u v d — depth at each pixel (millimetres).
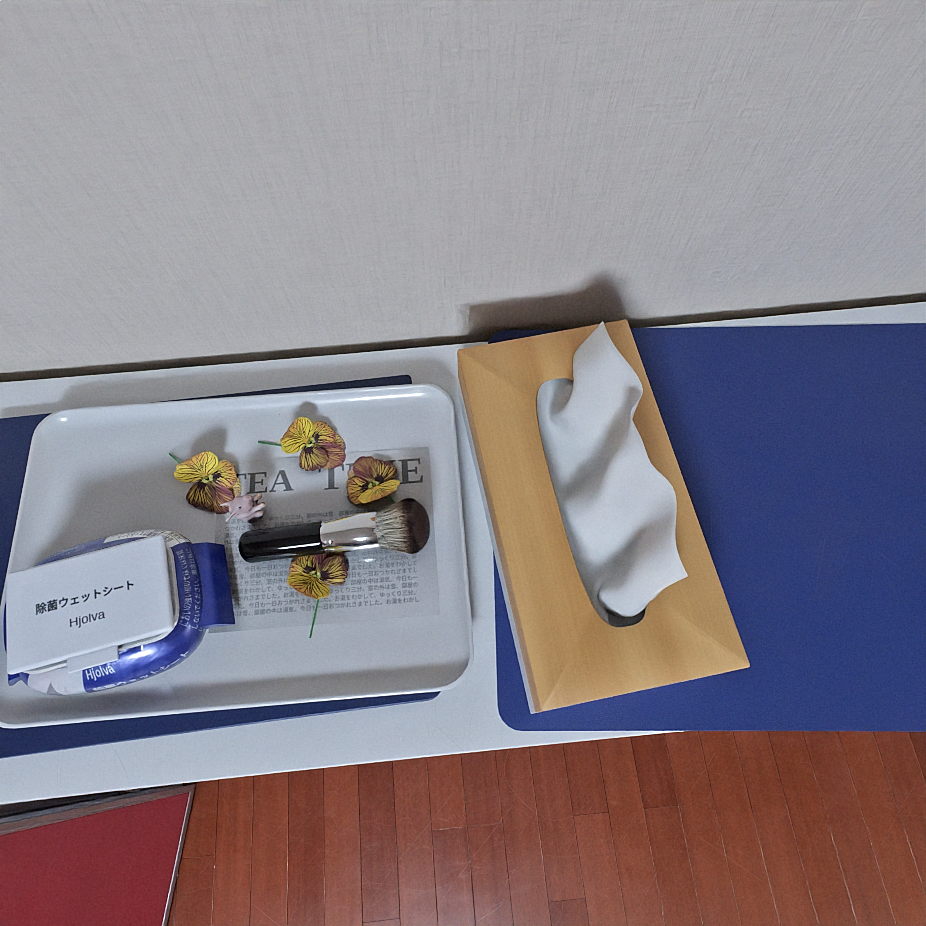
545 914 1363
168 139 339
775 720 409
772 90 346
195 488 452
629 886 1379
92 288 438
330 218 399
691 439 480
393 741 407
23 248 400
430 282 464
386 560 438
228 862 1404
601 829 1418
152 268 426
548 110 344
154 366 531
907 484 465
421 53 309
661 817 1426
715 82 339
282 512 452
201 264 426
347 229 409
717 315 539
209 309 469
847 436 480
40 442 467
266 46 299
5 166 346
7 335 477
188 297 455
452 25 298
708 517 458
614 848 1405
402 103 332
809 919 1356
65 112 321
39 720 396
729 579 442
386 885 1385
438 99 332
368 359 510
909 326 514
